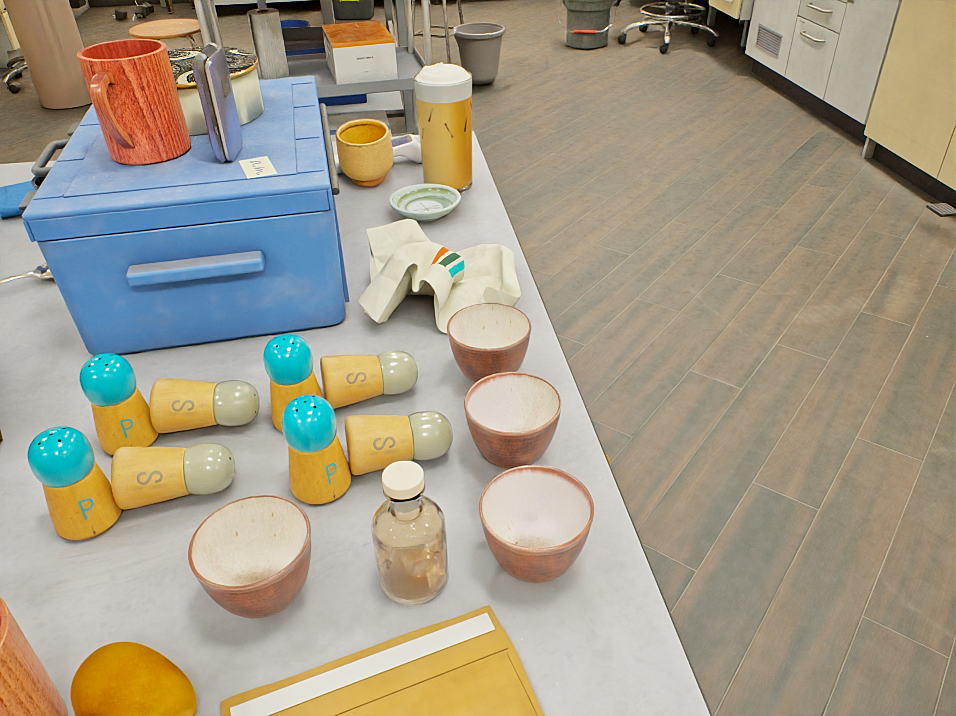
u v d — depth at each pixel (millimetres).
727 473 1799
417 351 768
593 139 3612
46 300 867
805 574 1561
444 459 639
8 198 1081
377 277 792
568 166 3351
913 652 1415
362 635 505
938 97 2832
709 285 2498
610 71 4516
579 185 3181
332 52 2665
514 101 4107
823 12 3536
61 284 716
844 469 1800
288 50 3483
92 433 678
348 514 592
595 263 2637
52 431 546
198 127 815
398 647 494
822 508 1704
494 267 858
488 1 6215
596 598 524
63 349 786
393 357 689
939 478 1770
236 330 783
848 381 2070
